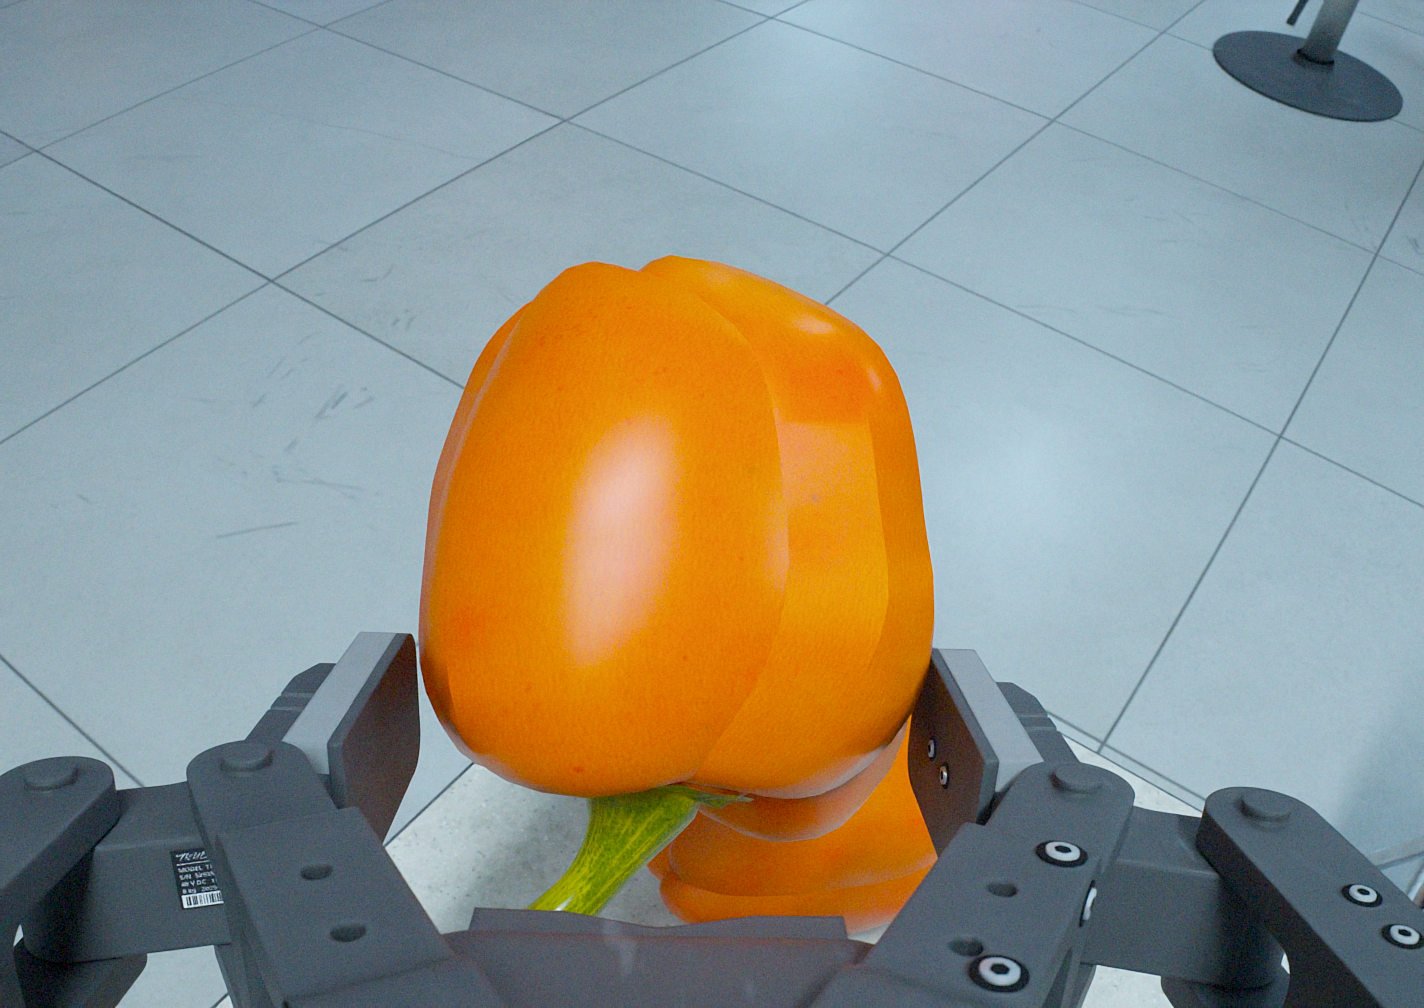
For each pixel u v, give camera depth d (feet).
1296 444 5.232
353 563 4.359
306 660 4.048
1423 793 3.975
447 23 7.531
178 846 0.355
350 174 6.171
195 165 6.166
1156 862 0.366
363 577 4.318
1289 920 0.315
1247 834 0.354
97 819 0.347
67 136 6.335
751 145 6.637
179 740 3.785
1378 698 4.258
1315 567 4.703
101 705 3.848
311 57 7.103
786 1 8.122
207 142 6.338
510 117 6.686
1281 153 7.203
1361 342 5.832
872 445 0.470
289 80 6.880
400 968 0.254
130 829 0.358
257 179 6.095
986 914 0.285
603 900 0.514
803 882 0.926
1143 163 6.908
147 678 3.938
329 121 6.554
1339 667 4.350
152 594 4.185
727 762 0.452
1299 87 7.802
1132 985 1.064
